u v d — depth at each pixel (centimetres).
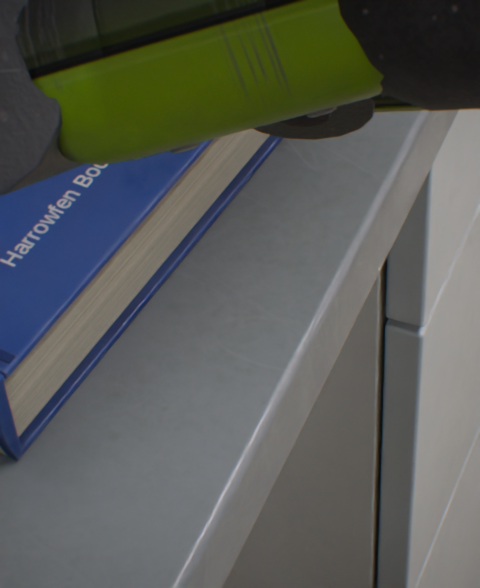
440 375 70.3
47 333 36.1
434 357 67.6
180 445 36.5
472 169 64.6
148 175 38.8
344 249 40.8
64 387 37.6
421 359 64.9
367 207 41.9
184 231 41.0
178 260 40.6
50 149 10.0
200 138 10.0
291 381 38.0
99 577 34.0
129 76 9.6
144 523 34.9
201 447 36.4
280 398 37.5
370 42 9.1
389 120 44.4
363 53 9.3
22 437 36.6
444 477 80.0
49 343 36.4
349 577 79.3
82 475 36.0
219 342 38.7
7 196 38.6
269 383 37.7
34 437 36.7
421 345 64.2
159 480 35.8
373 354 65.5
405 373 65.8
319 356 39.9
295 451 73.2
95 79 9.7
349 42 9.2
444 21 8.8
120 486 35.7
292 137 14.8
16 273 36.6
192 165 40.0
